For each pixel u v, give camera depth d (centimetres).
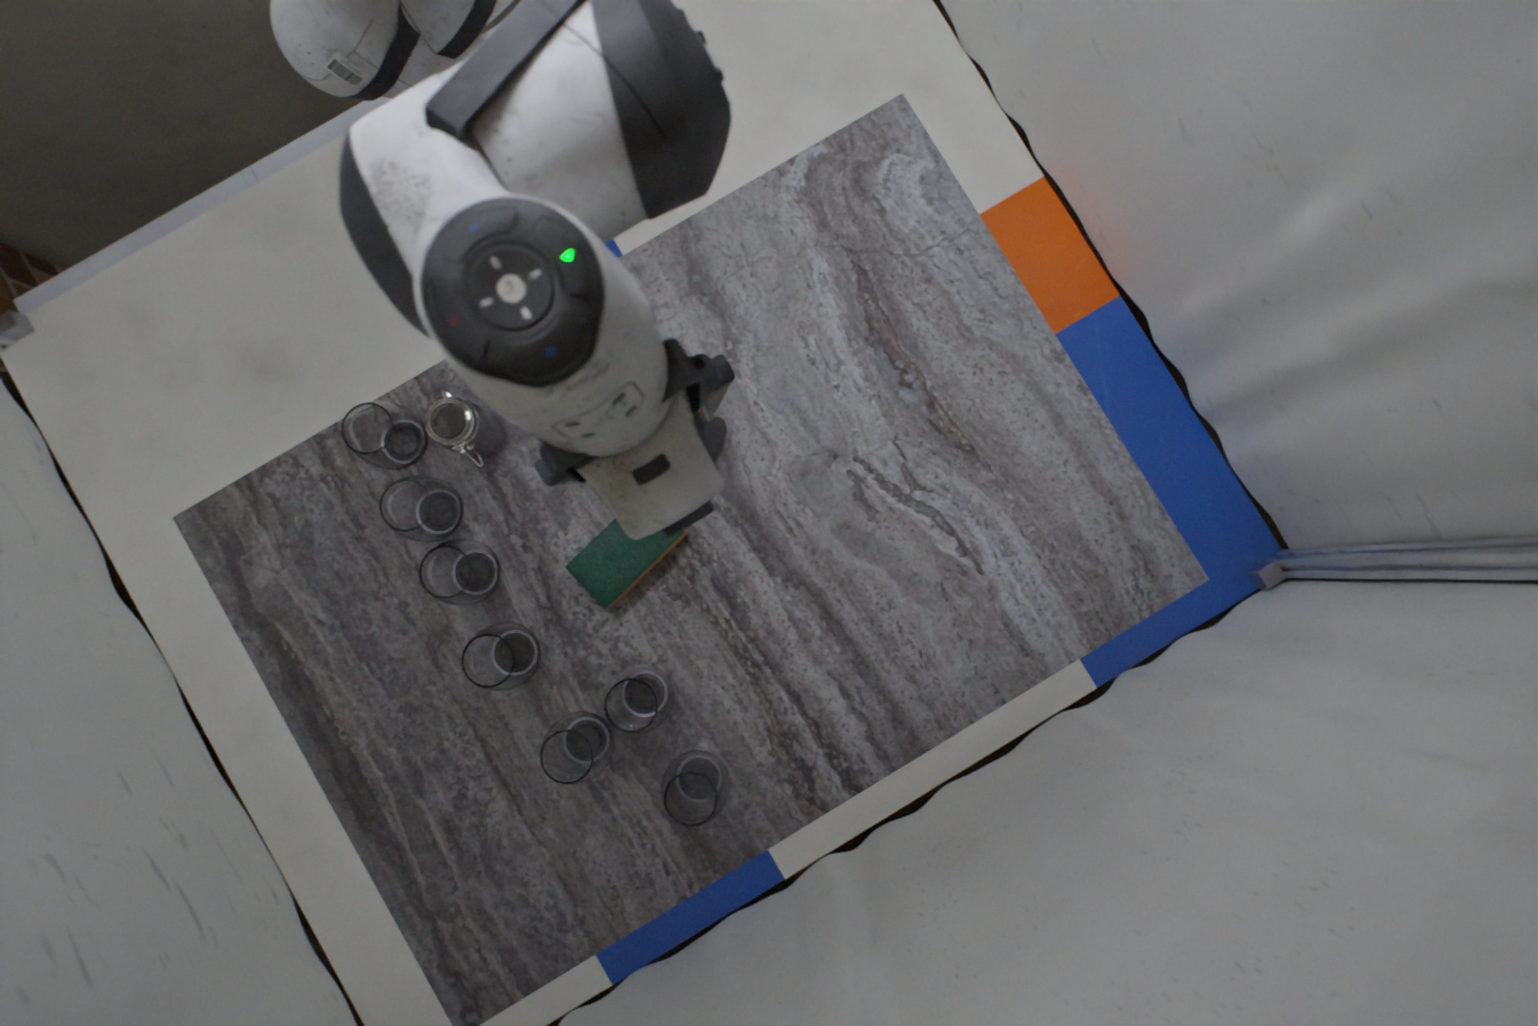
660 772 108.2
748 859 107.5
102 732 95.3
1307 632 91.0
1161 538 110.1
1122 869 68.2
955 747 108.5
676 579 109.9
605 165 35.1
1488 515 78.0
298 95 155.6
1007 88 110.3
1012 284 112.4
